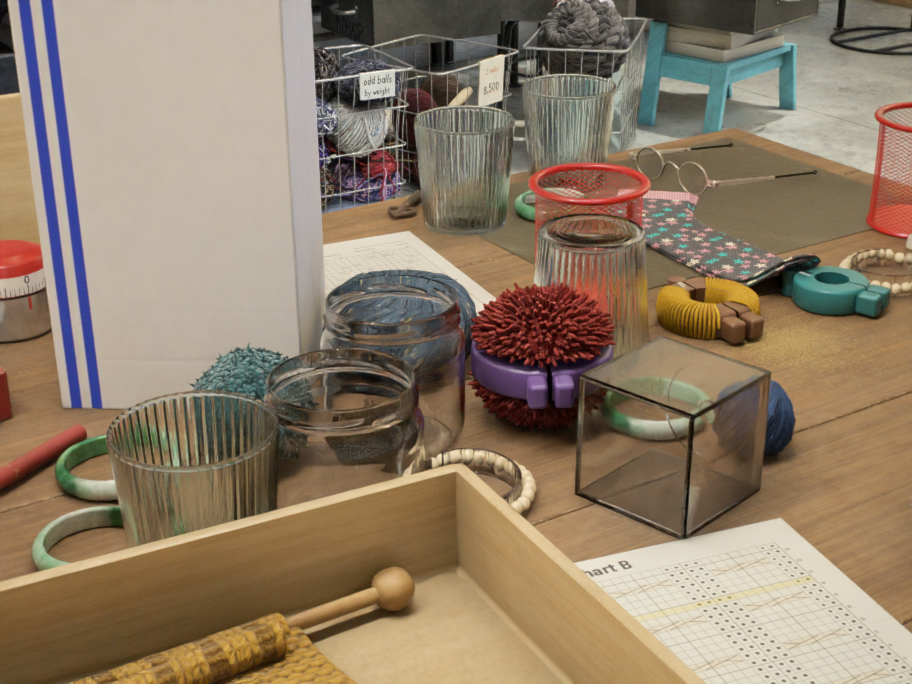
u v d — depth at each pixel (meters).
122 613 0.699
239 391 0.869
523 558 0.712
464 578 0.774
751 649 0.727
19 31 0.873
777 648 0.727
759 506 0.854
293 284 0.929
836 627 0.743
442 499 0.764
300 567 0.738
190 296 0.936
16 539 0.829
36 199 0.917
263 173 0.900
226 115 0.886
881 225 1.269
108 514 0.836
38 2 0.865
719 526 0.834
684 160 1.462
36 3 0.865
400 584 0.737
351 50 4.780
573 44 3.759
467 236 1.271
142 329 0.948
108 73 0.879
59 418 0.964
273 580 0.733
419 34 3.918
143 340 0.952
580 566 0.796
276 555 0.728
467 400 0.983
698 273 1.185
